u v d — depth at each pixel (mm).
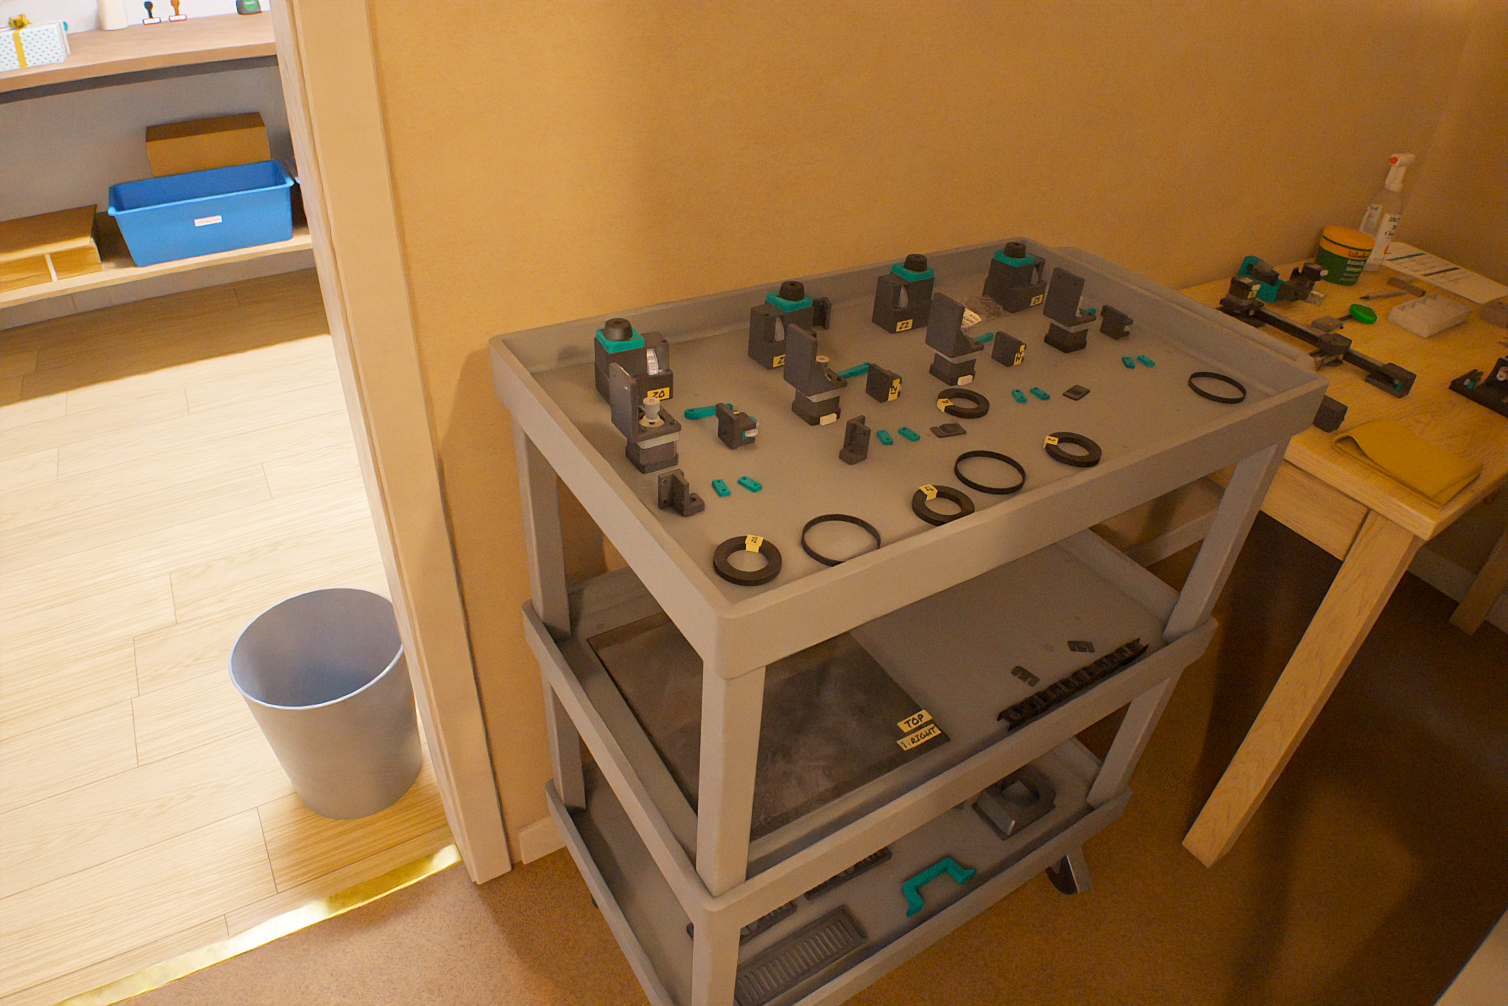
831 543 683
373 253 779
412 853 1380
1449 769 1606
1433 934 1322
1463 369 1339
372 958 1235
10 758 1444
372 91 708
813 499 729
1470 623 1922
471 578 1043
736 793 687
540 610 1016
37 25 2010
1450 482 1024
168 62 2092
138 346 2714
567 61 791
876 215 1084
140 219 2301
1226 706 1728
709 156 920
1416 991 1242
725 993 889
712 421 822
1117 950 1307
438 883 1341
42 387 2484
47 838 1329
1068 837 1218
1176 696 1745
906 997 1240
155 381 2538
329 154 716
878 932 1134
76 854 1313
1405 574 2109
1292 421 876
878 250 1116
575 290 919
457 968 1235
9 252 2227
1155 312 1036
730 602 622
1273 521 2264
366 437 882
